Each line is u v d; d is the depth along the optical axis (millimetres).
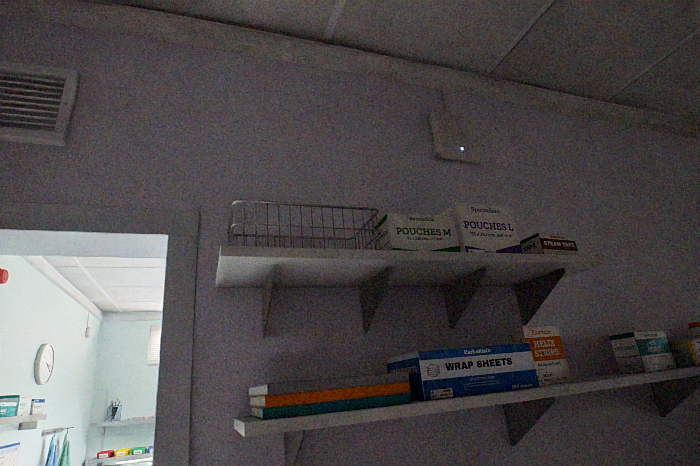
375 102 1219
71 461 3464
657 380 897
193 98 1021
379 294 858
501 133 1355
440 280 979
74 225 813
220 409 782
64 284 3077
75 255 933
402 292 1008
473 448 917
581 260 945
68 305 3292
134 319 4451
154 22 1027
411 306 1001
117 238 861
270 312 884
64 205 821
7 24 933
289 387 644
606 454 1024
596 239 1313
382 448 853
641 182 1517
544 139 1419
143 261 2951
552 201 1312
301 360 867
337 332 916
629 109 1620
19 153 836
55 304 2998
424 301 1019
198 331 822
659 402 1128
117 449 3942
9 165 821
